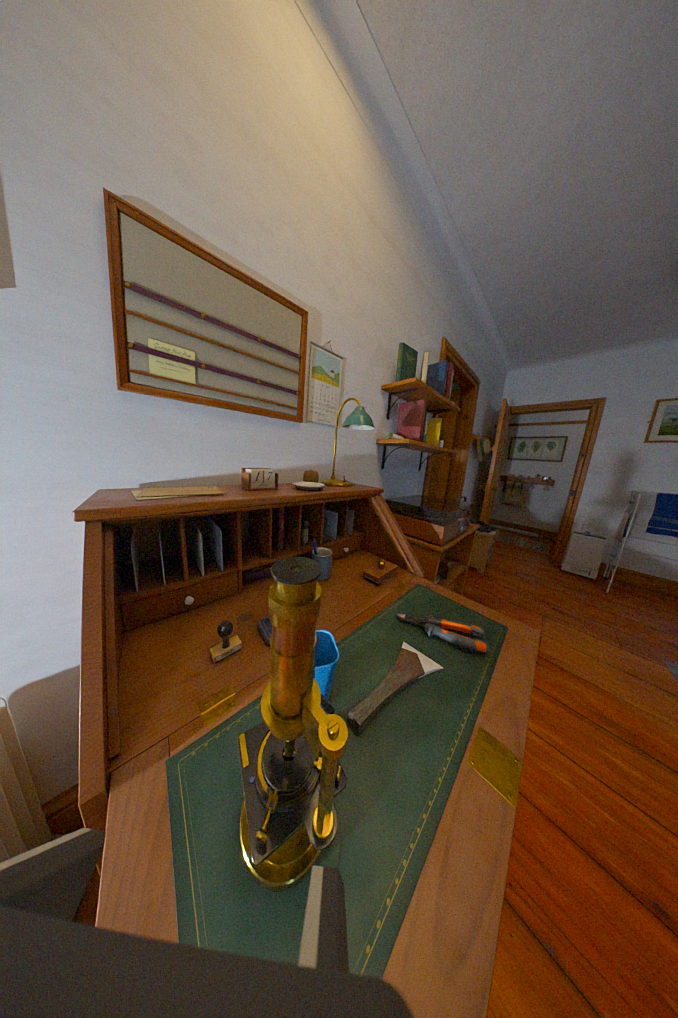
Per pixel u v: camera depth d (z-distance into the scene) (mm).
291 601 148
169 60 429
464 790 232
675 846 580
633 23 572
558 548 2587
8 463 396
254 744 208
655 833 603
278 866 172
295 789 175
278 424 769
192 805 209
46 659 475
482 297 1659
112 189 416
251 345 645
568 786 703
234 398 642
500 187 979
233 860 180
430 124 806
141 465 535
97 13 361
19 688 453
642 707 967
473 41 627
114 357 467
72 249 399
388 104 762
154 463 552
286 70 572
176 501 407
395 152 872
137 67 403
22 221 357
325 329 824
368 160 810
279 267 666
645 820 628
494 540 2330
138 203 443
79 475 464
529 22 589
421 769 248
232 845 187
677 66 627
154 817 199
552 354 2359
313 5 574
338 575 695
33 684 467
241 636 429
